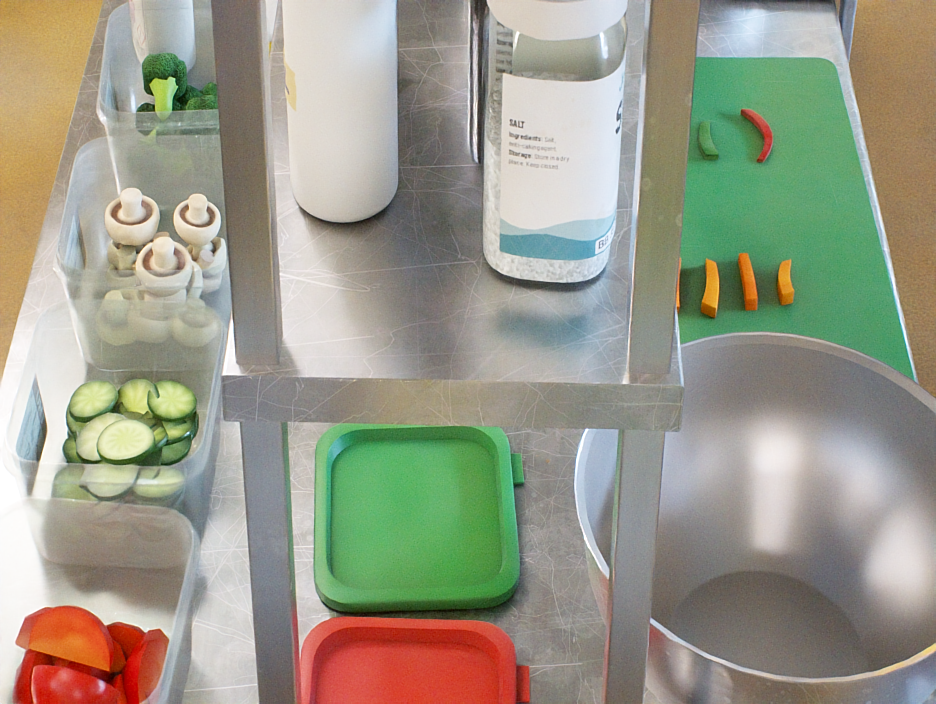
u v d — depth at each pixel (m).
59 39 3.745
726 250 1.739
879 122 3.559
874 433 1.457
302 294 1.106
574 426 1.071
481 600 1.459
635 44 1.285
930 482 1.424
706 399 1.476
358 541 1.509
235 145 0.990
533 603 1.468
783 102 1.900
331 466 1.566
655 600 1.447
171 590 1.477
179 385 1.562
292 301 1.101
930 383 3.066
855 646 1.435
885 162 3.473
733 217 1.772
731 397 1.480
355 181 1.133
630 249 1.042
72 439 1.539
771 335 1.461
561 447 1.586
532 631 1.449
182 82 1.836
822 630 1.446
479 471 1.563
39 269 1.744
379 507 1.534
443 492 1.546
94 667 1.386
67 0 3.843
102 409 1.540
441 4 1.319
